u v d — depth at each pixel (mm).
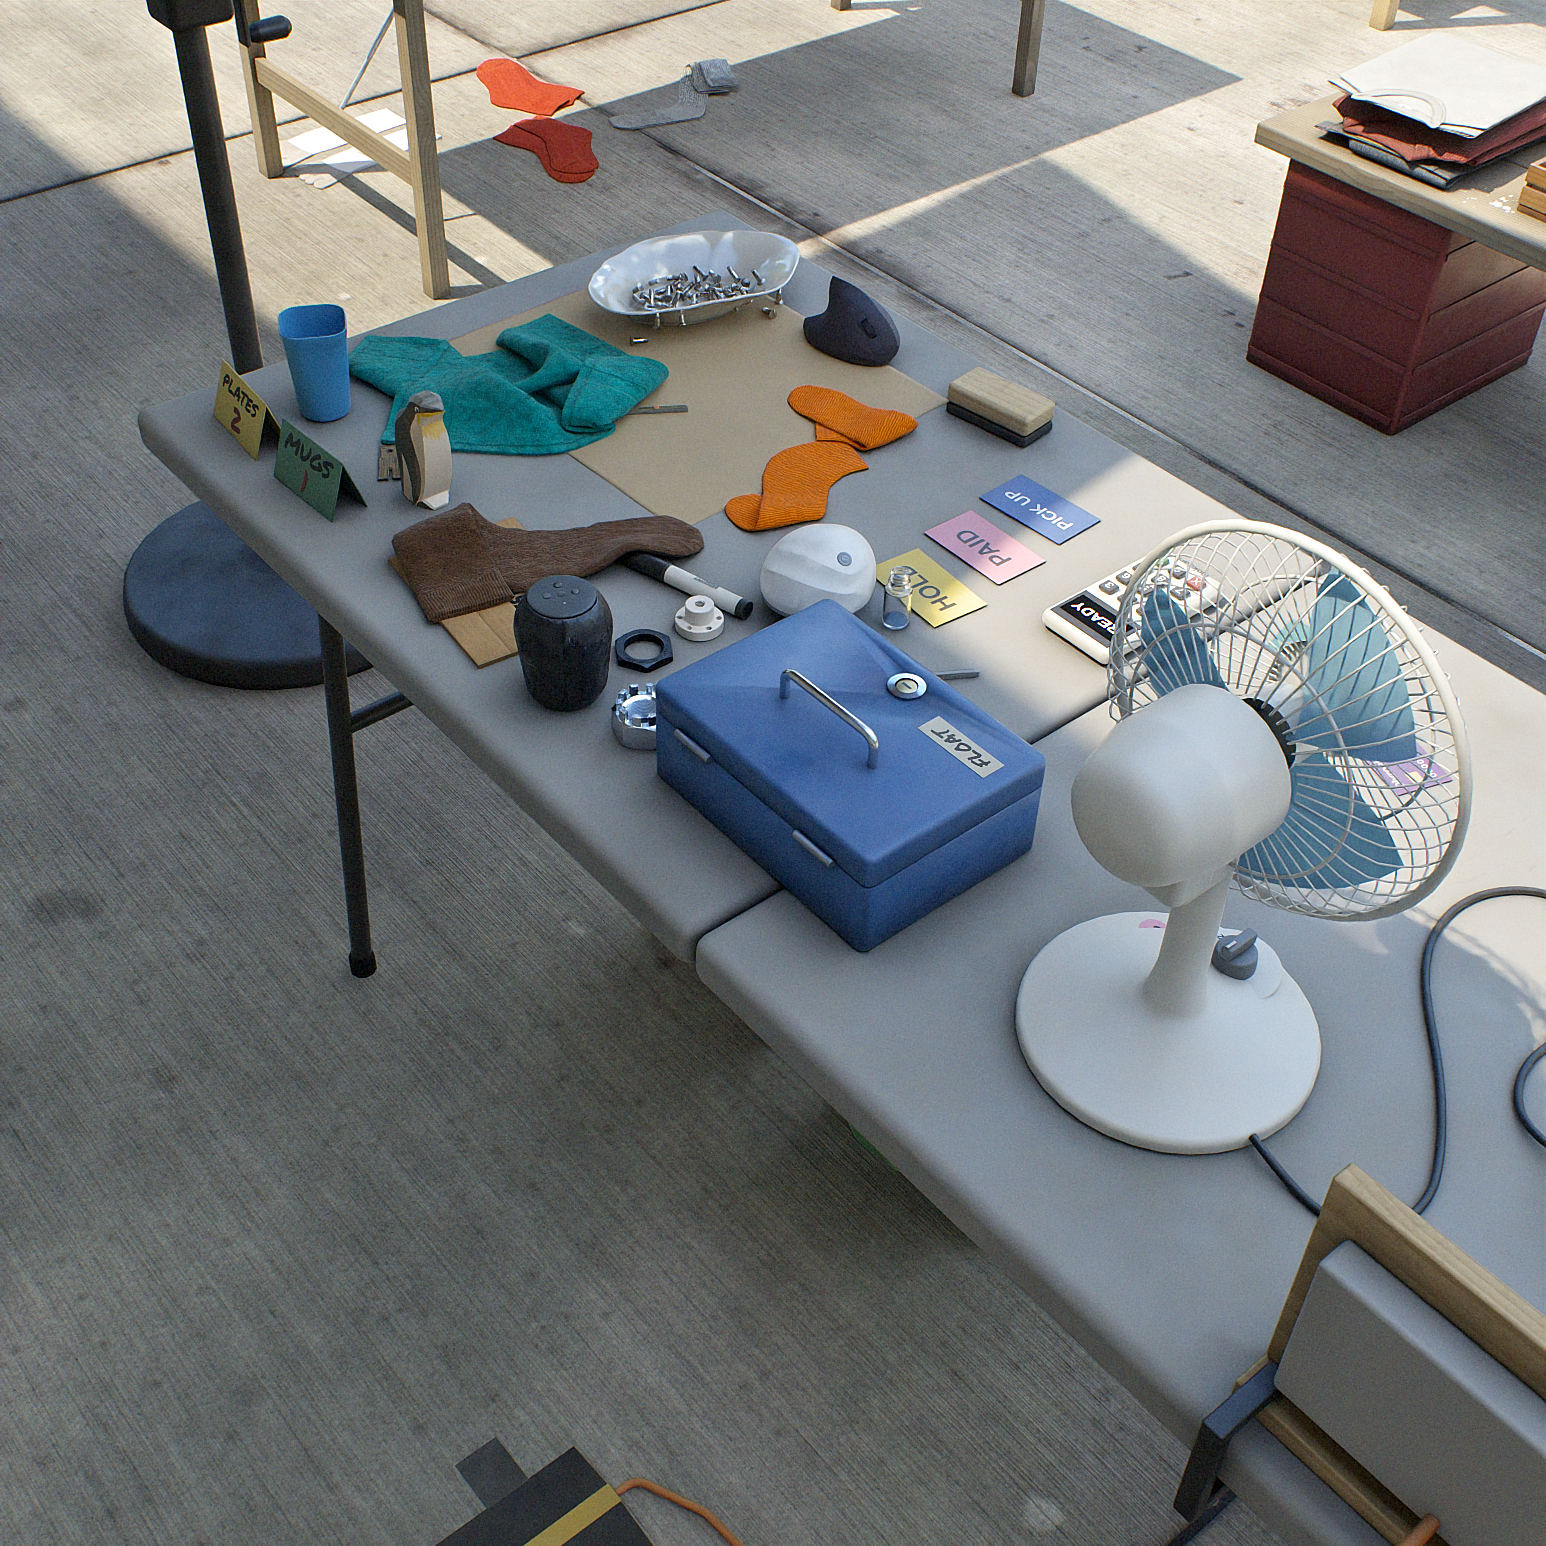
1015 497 1810
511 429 1851
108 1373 1920
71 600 2849
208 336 3428
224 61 4327
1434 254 3068
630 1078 2216
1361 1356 1009
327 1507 1824
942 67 4422
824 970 1364
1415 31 4671
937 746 1403
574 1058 2235
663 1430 1893
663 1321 1983
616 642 1621
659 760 1494
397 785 2572
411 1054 2233
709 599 1640
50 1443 1864
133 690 2701
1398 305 3162
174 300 3519
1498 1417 943
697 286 2066
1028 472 1847
